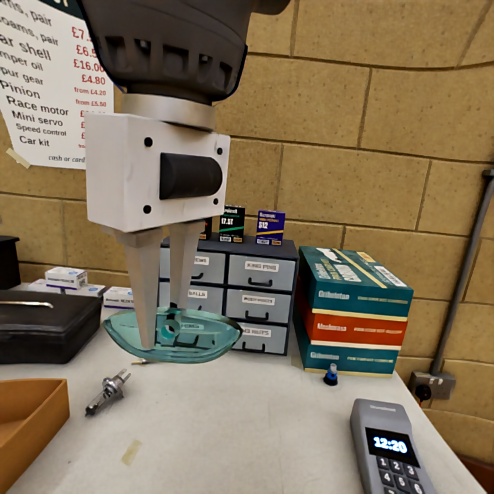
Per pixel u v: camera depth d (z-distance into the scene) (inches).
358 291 22.75
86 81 32.68
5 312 23.12
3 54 32.53
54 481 15.12
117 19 6.67
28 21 31.74
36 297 25.88
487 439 45.18
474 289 38.89
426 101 32.86
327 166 34.97
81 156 34.86
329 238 37.28
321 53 31.73
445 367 42.21
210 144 9.78
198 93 8.10
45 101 33.34
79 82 32.73
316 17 30.87
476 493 16.93
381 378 24.71
